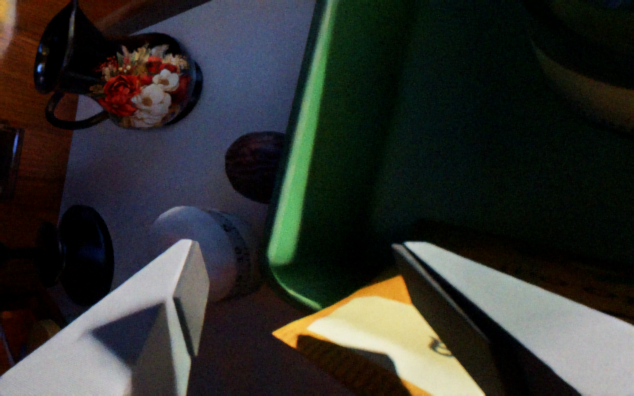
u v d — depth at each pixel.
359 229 0.139
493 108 0.114
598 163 0.095
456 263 0.051
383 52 0.129
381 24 0.125
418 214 0.127
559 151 0.101
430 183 0.125
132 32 0.350
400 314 0.070
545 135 0.104
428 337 0.064
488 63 0.117
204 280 0.083
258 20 0.211
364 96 0.127
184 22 0.277
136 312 0.059
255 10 0.214
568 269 0.074
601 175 0.094
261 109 0.199
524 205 0.105
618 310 0.061
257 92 0.203
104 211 0.347
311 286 0.113
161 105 0.225
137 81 0.218
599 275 0.071
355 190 0.133
